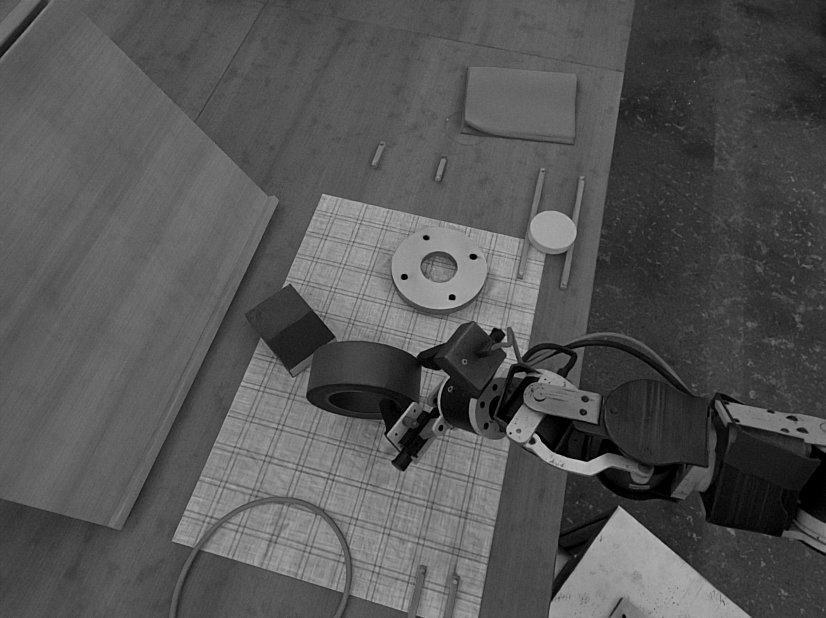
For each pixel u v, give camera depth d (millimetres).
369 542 626
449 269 788
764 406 1538
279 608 598
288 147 889
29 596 602
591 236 819
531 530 636
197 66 968
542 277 786
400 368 602
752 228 1805
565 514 1403
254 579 610
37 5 596
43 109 576
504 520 640
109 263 625
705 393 1552
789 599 1328
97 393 611
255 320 720
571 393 434
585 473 416
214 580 609
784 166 1922
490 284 778
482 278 763
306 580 608
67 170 592
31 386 559
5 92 549
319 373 602
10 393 544
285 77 960
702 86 2093
